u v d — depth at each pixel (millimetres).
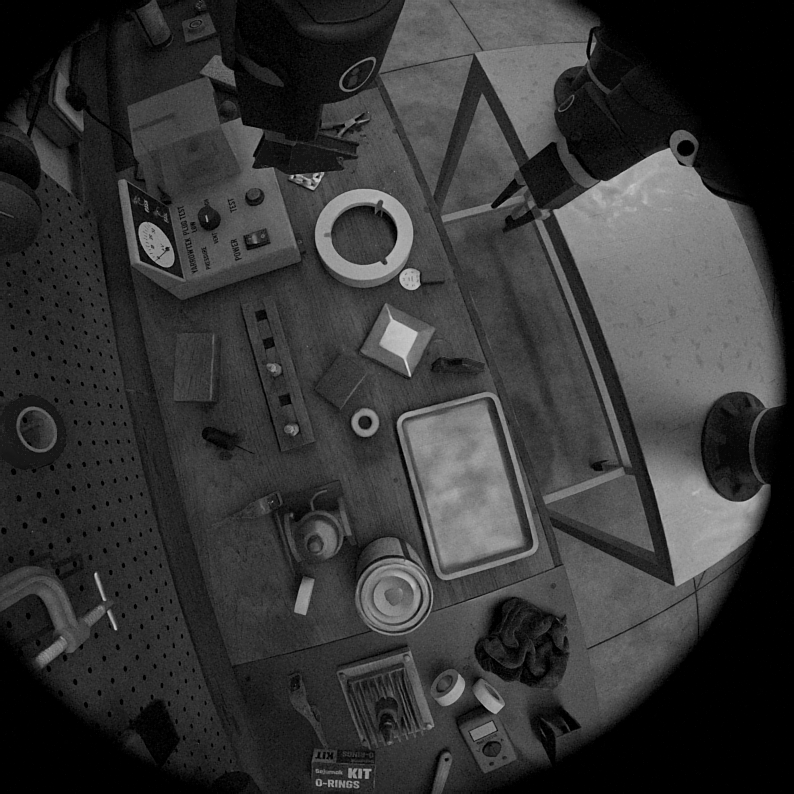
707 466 600
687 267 659
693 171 687
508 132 737
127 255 718
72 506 376
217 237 646
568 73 715
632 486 1480
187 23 795
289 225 646
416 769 576
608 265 665
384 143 736
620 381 636
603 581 1433
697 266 659
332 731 593
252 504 611
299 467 658
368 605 515
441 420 656
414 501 643
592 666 1384
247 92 226
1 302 351
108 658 342
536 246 1632
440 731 586
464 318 682
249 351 689
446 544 628
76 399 435
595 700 580
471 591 619
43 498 340
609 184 687
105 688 319
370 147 736
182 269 638
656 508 609
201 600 601
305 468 657
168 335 698
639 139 343
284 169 381
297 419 639
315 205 723
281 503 641
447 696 545
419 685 584
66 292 468
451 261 698
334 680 606
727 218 671
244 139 671
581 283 667
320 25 146
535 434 1525
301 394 646
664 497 606
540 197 449
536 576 618
